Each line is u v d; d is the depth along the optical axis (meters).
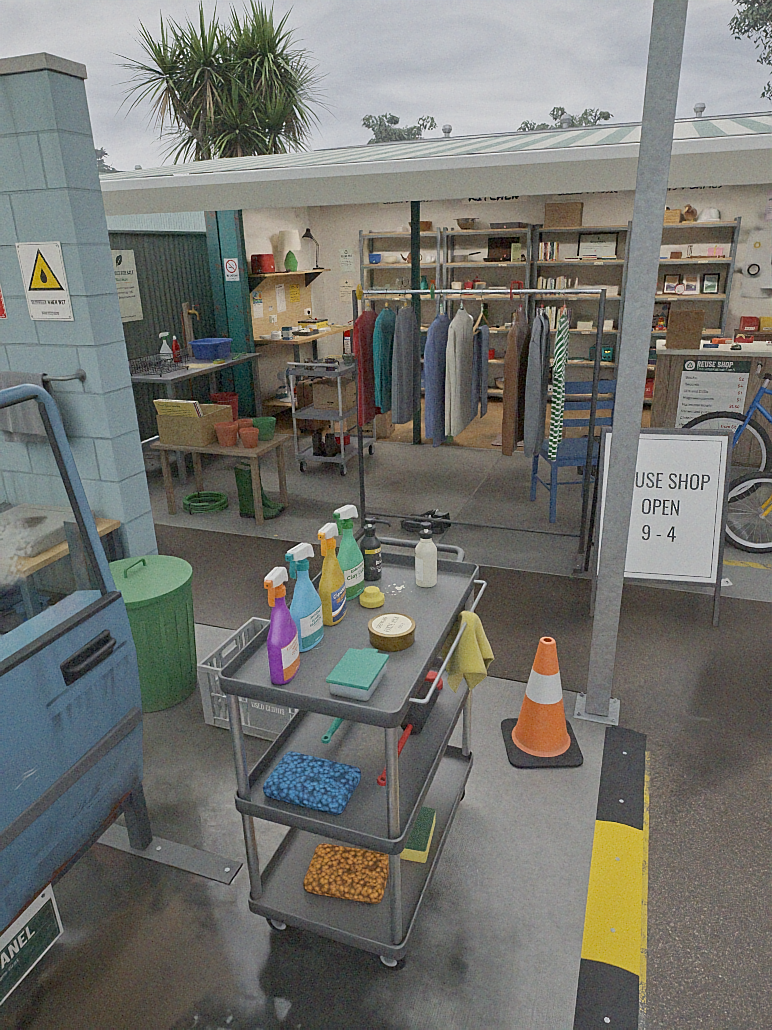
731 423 5.775
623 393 2.302
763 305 7.283
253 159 5.328
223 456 6.409
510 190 3.495
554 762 2.495
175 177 4.094
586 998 1.727
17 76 2.598
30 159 2.703
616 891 2.002
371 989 1.765
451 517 4.825
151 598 2.650
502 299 7.822
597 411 7.744
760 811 2.282
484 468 5.867
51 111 2.600
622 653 3.178
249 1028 1.682
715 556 3.351
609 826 2.228
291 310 8.091
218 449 4.637
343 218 8.479
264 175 3.906
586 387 4.347
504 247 7.946
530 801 2.347
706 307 7.470
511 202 7.770
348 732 1.972
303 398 6.961
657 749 2.572
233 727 1.621
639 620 3.451
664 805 2.316
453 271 8.234
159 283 6.564
